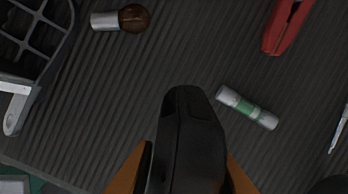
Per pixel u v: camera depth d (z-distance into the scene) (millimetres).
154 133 246
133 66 237
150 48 234
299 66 235
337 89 238
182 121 77
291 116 242
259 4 227
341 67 235
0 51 236
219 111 242
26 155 251
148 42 233
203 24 230
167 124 79
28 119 245
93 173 253
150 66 237
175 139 72
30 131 247
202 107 90
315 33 230
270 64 235
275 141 246
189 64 236
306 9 210
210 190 70
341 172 250
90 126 246
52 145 249
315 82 237
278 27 213
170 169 71
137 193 71
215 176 69
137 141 247
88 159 251
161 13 229
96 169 252
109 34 233
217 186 70
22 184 303
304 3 210
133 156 86
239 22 230
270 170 250
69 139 248
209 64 236
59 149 250
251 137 246
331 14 228
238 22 230
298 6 212
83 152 250
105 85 240
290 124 243
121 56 235
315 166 249
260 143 246
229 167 82
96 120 245
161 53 235
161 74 238
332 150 247
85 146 249
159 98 241
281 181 252
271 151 247
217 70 236
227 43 233
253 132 245
